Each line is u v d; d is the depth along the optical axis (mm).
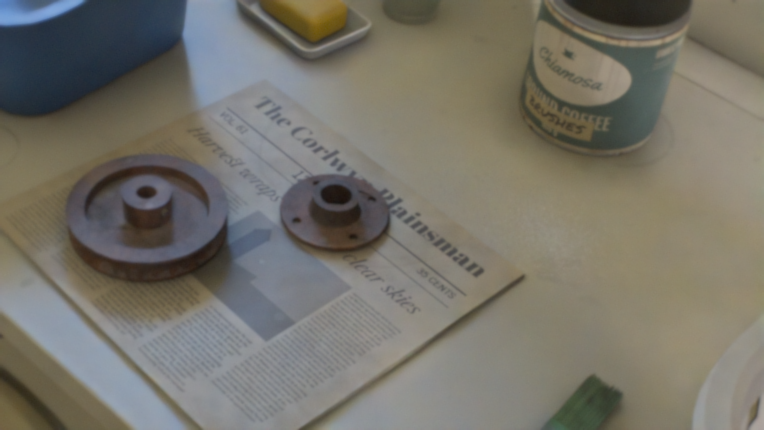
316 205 960
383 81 1123
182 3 1094
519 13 1225
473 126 1088
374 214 979
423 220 989
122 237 920
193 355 864
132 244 916
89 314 882
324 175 1007
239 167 1012
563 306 940
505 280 948
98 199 947
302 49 1120
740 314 952
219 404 835
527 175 1047
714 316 948
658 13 1084
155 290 905
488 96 1122
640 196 1042
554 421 841
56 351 861
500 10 1226
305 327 893
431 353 893
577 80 1024
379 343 889
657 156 1083
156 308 893
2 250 925
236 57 1127
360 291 924
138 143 1021
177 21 1103
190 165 974
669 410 876
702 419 591
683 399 885
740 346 624
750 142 1111
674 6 1062
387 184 1016
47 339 868
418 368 882
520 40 1192
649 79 1023
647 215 1025
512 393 874
